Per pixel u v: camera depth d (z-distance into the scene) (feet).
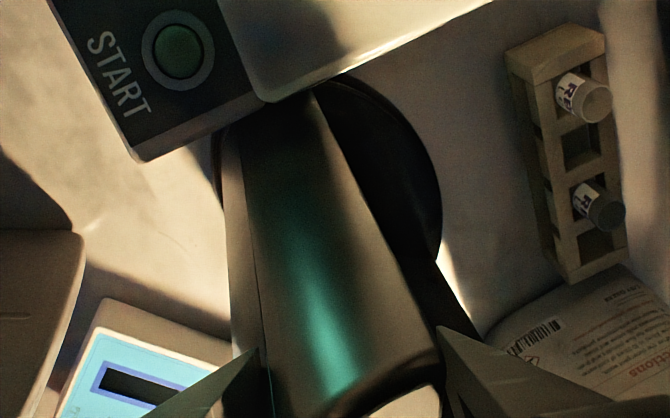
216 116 0.808
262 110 0.955
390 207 1.146
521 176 1.235
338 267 0.549
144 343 1.118
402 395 0.427
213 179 1.092
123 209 1.097
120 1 0.725
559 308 1.315
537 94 1.040
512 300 1.369
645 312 1.210
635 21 1.140
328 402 0.426
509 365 0.391
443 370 0.438
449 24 1.072
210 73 0.782
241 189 0.794
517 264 1.328
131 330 1.122
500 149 1.199
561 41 1.055
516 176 1.233
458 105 1.141
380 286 0.516
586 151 1.148
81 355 1.122
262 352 0.518
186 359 1.151
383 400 0.422
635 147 1.260
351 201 0.650
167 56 0.741
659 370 1.102
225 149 0.994
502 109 1.163
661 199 1.331
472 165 1.202
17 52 0.954
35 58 0.963
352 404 0.420
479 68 1.118
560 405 0.327
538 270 1.347
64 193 1.064
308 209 0.651
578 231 1.181
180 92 0.784
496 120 1.170
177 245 1.148
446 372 0.441
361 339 0.464
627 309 1.232
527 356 1.264
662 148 1.275
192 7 0.744
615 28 1.138
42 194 1.057
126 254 1.135
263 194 0.729
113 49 0.746
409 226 1.172
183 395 0.413
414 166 1.119
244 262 0.658
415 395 0.431
